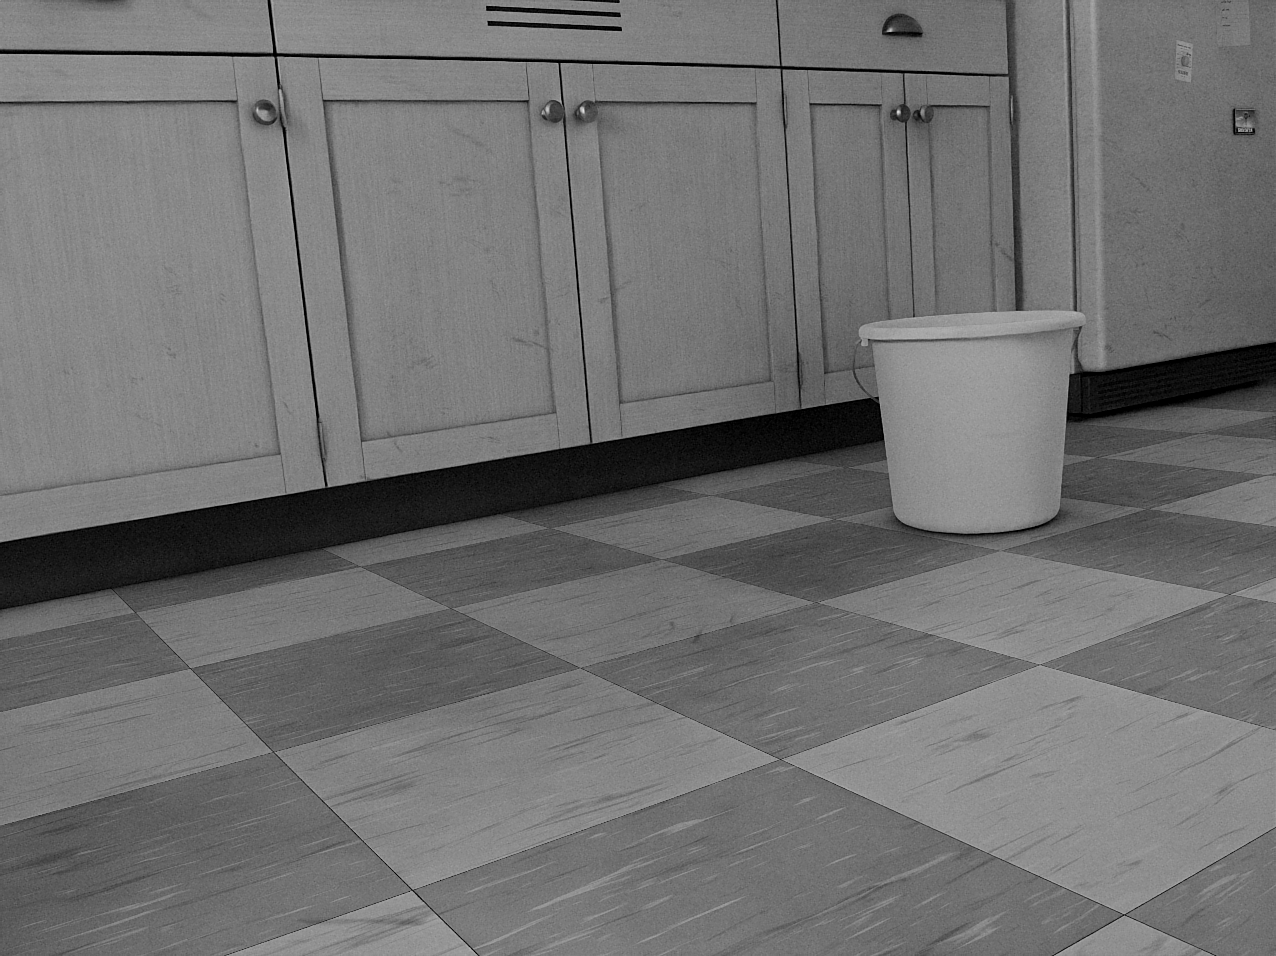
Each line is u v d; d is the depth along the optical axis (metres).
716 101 2.052
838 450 2.372
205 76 1.602
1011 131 2.502
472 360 1.866
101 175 1.553
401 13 1.738
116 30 1.536
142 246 1.589
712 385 2.118
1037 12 2.400
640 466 2.141
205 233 1.631
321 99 1.689
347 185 1.731
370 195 1.751
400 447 1.808
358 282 1.755
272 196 1.667
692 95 2.024
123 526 1.681
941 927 0.680
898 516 1.679
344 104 1.716
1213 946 0.638
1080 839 0.767
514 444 1.911
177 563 1.726
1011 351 1.522
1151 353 2.491
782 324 2.179
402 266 1.789
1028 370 1.534
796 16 2.125
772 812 0.842
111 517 1.596
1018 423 1.548
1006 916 0.686
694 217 2.061
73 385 1.561
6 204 1.496
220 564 1.760
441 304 1.828
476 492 1.973
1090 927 0.667
